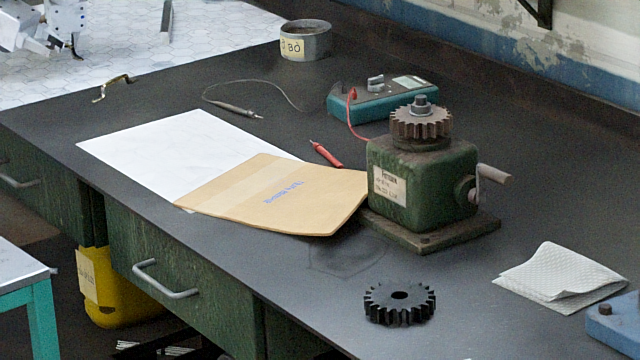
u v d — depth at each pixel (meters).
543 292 1.927
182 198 2.239
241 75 2.729
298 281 1.994
